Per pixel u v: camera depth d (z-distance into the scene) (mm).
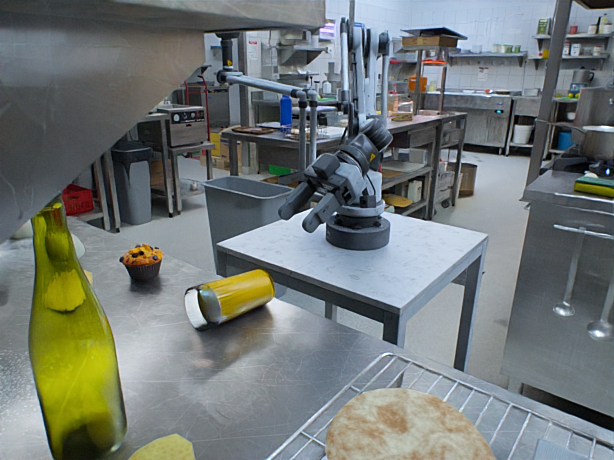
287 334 689
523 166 6403
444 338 2295
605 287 1488
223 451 479
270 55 5553
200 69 9463
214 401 550
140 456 460
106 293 806
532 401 557
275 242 1099
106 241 1043
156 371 603
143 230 3741
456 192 4448
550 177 1719
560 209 1508
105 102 261
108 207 4004
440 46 3668
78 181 4004
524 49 7134
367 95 1019
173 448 471
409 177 3558
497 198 4799
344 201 761
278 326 710
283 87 1146
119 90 266
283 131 2540
